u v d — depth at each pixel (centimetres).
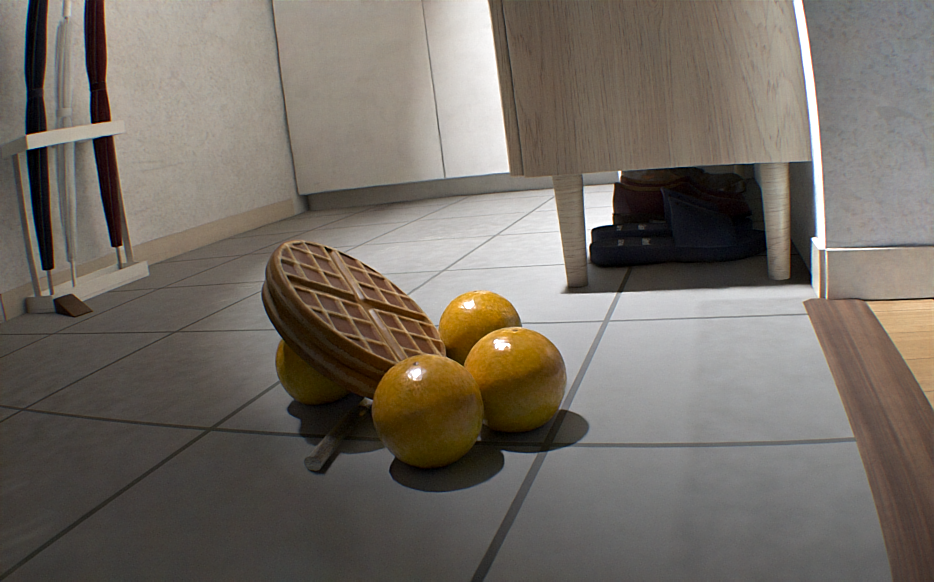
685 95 80.2
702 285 87.4
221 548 41.9
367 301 63.7
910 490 35.1
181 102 183.9
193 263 163.4
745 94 77.7
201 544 42.5
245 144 212.4
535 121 87.0
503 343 52.0
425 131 218.1
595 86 83.4
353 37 216.9
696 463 45.1
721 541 36.2
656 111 81.9
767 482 41.0
